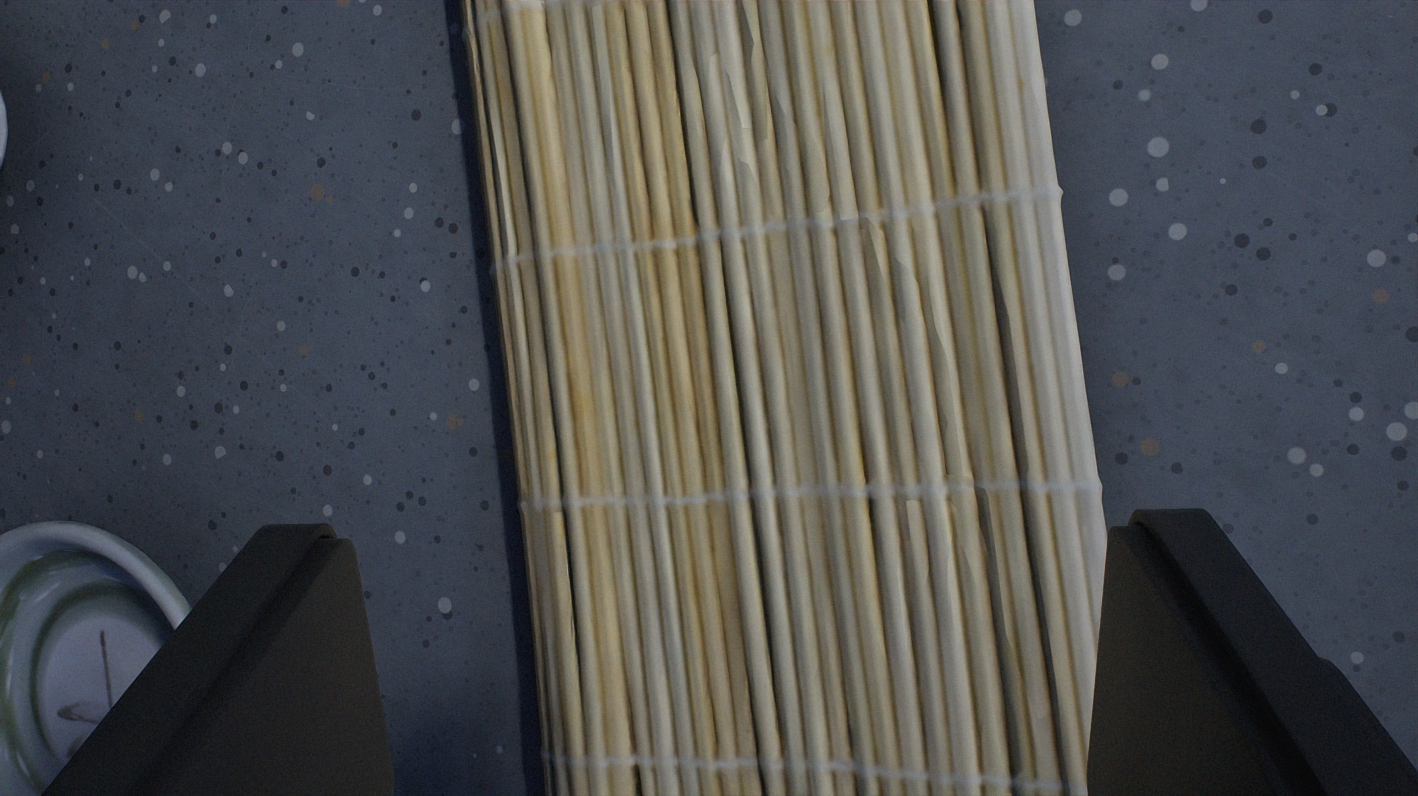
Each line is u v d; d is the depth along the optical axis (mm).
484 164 238
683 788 223
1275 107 191
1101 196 201
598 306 228
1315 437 190
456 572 250
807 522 214
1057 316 196
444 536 251
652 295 224
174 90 277
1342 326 188
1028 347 197
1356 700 80
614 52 225
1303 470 191
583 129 228
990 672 201
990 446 200
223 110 271
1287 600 192
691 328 223
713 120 218
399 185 254
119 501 285
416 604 254
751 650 218
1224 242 194
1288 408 191
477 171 247
